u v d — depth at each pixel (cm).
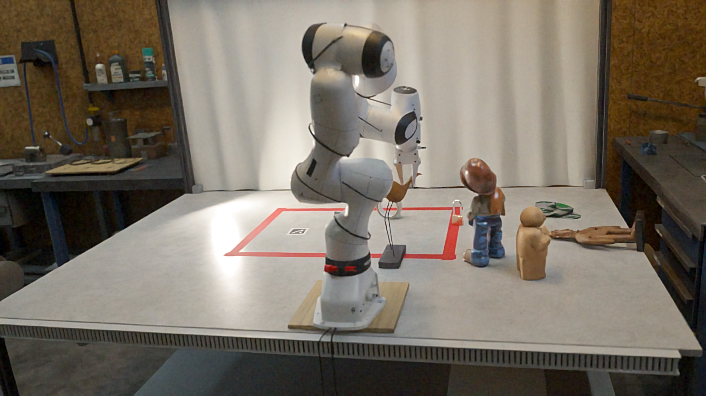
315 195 146.5
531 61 242.2
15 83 412.8
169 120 396.1
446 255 189.4
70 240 441.1
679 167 265.3
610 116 337.3
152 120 398.8
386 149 265.5
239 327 153.5
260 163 281.2
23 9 395.8
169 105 393.0
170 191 411.2
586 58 237.4
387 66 132.4
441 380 239.0
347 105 133.0
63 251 357.4
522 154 254.4
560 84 243.9
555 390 226.8
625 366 129.2
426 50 251.0
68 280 193.4
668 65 323.5
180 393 244.1
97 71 386.0
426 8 246.5
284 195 273.2
